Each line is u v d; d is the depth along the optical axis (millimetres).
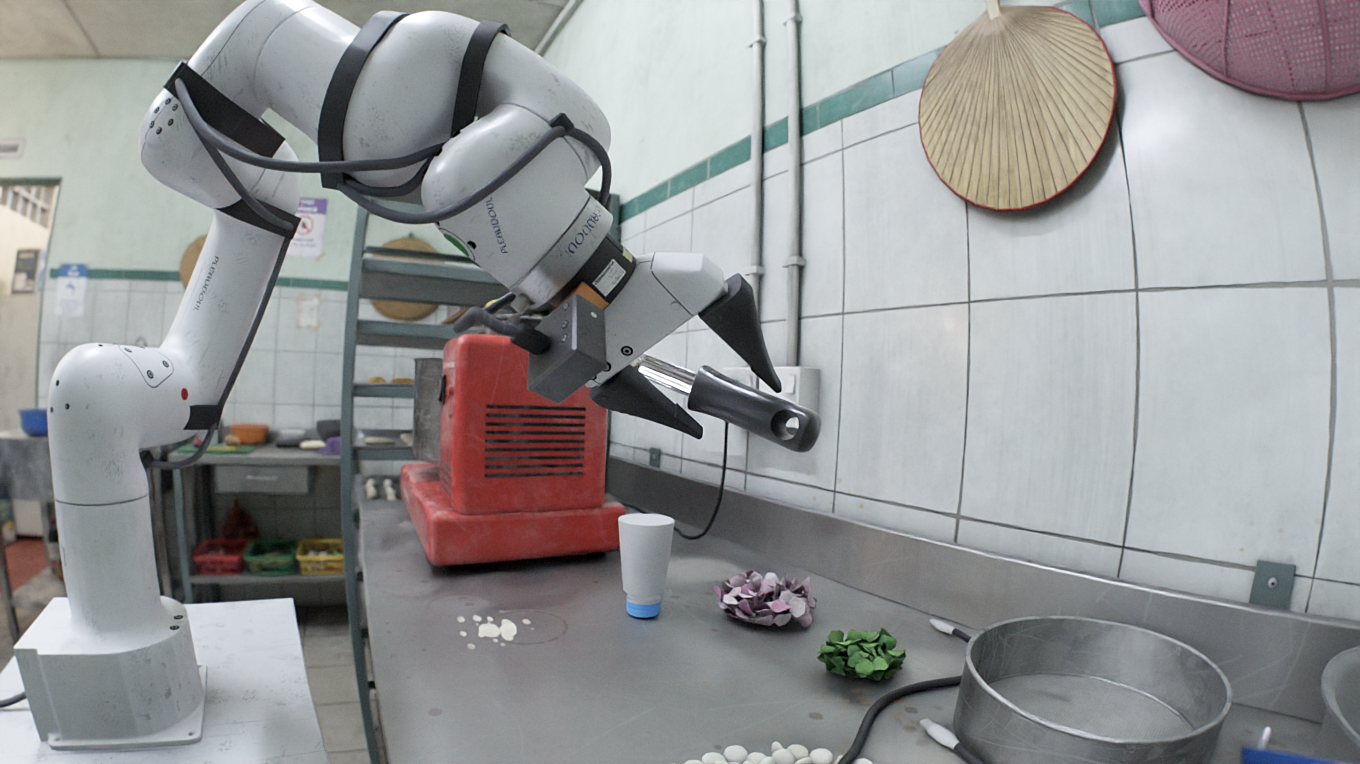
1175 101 358
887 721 376
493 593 621
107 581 242
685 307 339
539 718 372
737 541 910
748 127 937
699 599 651
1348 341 240
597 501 771
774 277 879
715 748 348
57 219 1473
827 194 779
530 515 718
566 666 460
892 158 675
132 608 258
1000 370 554
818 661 487
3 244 1833
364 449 1070
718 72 1018
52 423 222
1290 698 244
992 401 562
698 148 1074
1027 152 494
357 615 1039
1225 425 345
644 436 1227
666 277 327
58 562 1397
